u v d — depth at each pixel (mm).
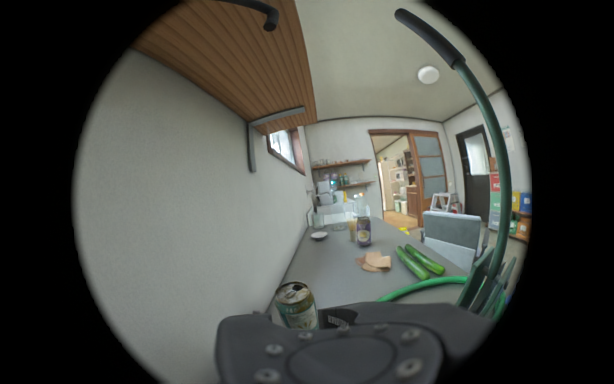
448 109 1052
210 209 173
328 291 295
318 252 550
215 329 102
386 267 321
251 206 298
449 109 1035
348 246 549
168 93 73
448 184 1764
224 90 160
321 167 2097
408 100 1289
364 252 461
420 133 1789
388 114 1872
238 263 212
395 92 1186
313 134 2235
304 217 977
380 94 1313
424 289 174
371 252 438
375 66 797
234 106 217
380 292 236
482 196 872
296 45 100
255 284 244
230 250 200
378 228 673
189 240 124
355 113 1943
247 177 296
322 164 2075
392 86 1074
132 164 51
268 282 301
